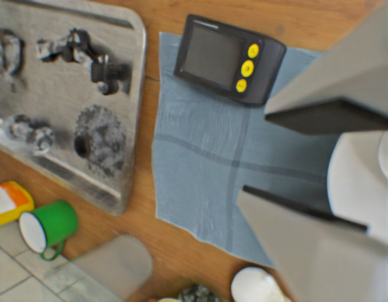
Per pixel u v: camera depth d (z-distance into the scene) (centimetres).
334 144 34.8
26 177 72.1
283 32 35.0
